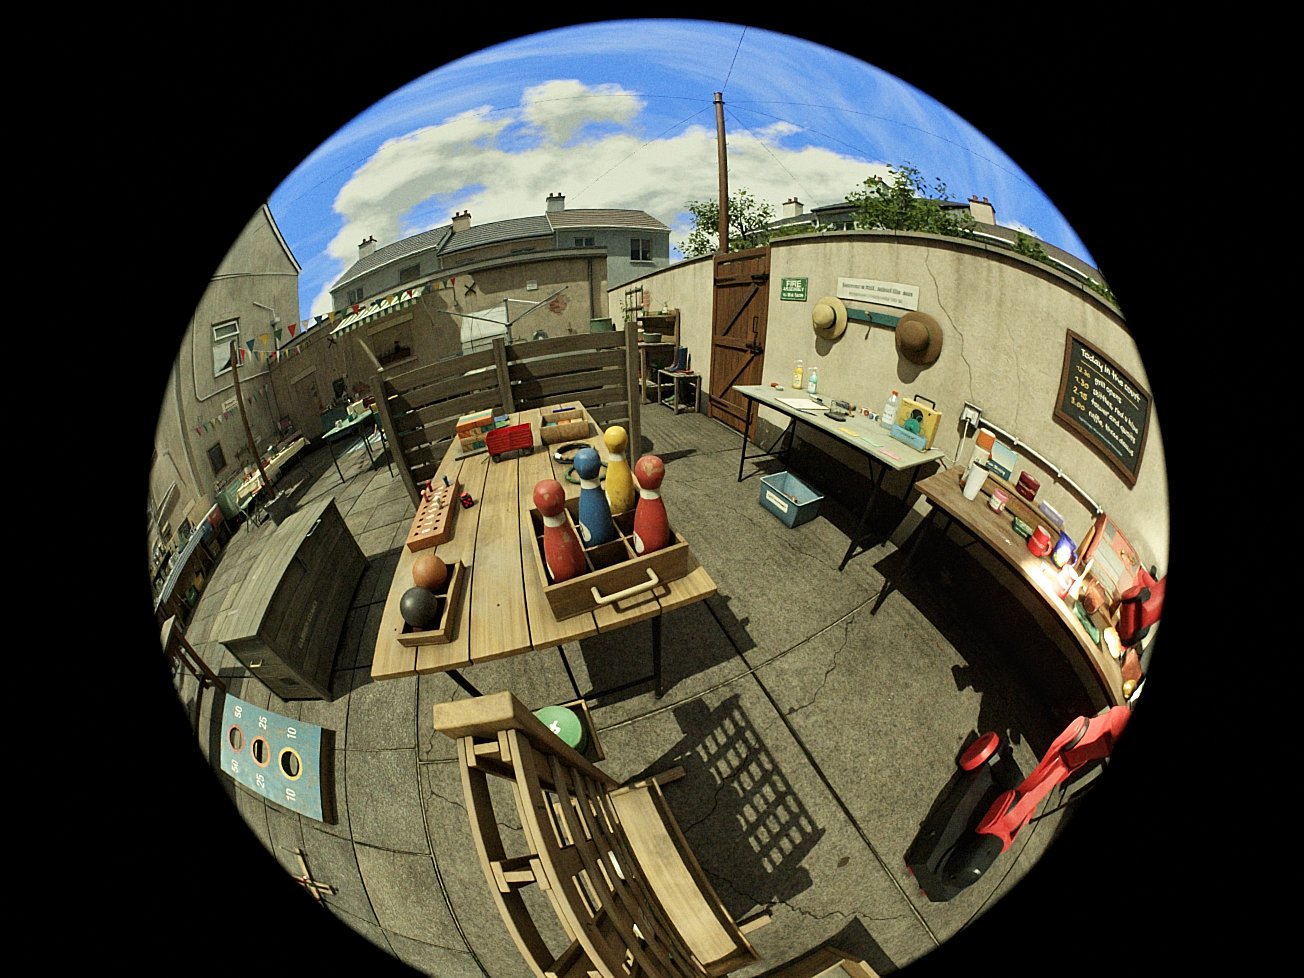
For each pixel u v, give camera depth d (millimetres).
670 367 3749
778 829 623
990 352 765
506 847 544
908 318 1127
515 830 606
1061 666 487
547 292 5461
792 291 1861
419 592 435
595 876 140
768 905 381
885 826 515
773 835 607
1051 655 581
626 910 140
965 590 1234
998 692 760
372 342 4214
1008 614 928
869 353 1516
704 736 936
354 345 3980
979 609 1133
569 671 843
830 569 1587
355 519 2033
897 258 989
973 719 719
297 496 2582
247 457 2363
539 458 1035
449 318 4868
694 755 879
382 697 899
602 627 502
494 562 617
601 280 5724
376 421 2272
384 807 500
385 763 661
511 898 76
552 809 248
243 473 2062
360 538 1812
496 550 649
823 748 841
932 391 1205
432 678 1039
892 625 1241
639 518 510
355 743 671
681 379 3512
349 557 1344
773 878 470
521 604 530
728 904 410
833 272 1458
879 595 1413
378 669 375
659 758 873
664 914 218
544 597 546
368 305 2654
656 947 94
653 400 4337
